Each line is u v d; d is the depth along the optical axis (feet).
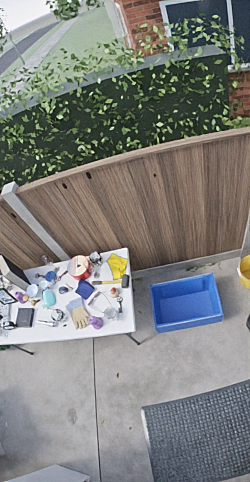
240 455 5.138
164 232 6.820
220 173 5.124
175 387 6.704
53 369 7.929
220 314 6.545
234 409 5.874
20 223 5.982
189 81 7.775
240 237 7.311
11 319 6.542
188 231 6.856
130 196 5.565
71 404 7.148
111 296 6.034
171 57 6.822
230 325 7.207
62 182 5.034
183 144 4.407
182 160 4.788
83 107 8.438
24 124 8.686
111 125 9.222
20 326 6.219
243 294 7.581
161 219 6.340
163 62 7.294
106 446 6.208
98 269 6.637
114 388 7.132
